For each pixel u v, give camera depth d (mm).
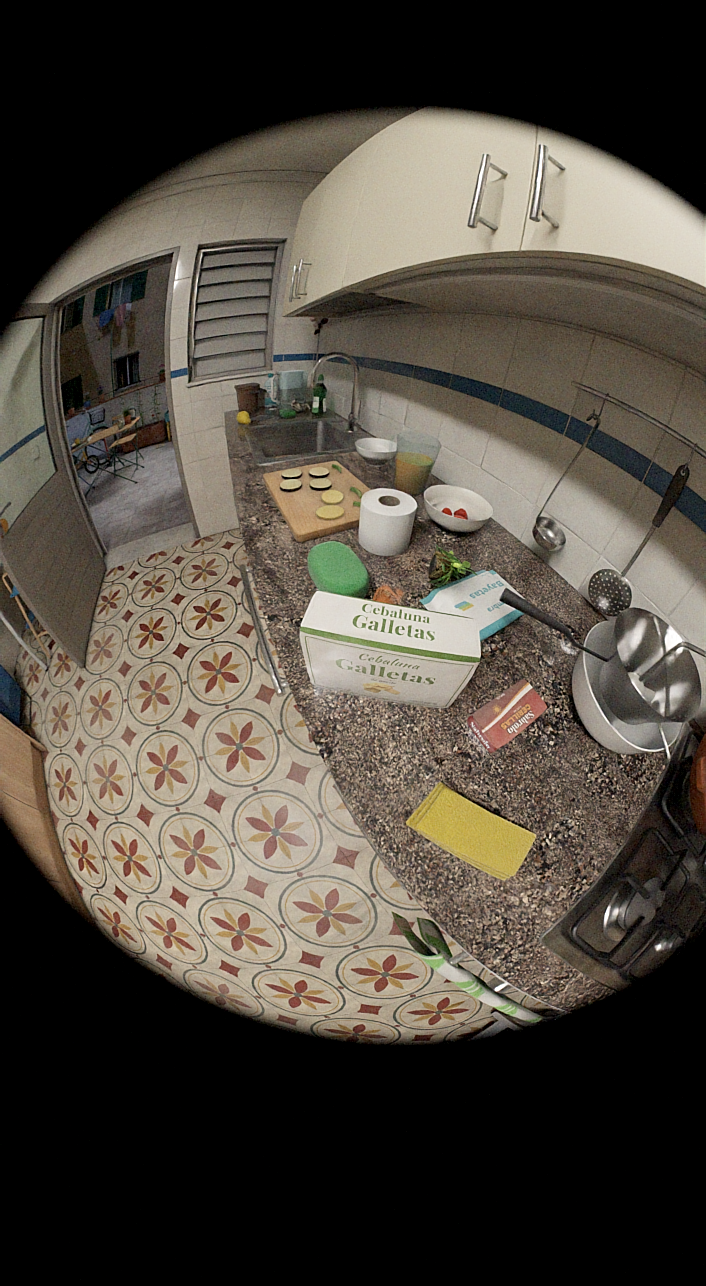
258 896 500
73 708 715
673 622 409
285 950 316
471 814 249
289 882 589
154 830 538
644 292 115
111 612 1221
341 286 473
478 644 301
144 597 1376
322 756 297
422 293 473
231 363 1301
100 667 958
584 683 322
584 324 345
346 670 319
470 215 140
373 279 392
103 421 2513
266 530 590
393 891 630
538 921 137
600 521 517
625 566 490
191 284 713
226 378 1265
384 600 497
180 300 741
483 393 662
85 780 502
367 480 829
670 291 87
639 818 227
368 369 1073
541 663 443
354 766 295
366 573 471
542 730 353
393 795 274
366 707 355
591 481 508
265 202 461
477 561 619
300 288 680
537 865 205
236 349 1242
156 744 831
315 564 467
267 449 1233
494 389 629
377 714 350
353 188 247
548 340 450
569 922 121
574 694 349
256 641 1365
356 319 1018
